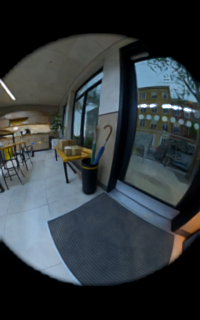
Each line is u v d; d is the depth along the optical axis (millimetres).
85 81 989
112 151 698
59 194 714
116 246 245
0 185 281
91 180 710
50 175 1052
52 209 495
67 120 1699
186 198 228
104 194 823
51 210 481
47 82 875
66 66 542
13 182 566
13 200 337
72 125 1830
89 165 640
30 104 1654
